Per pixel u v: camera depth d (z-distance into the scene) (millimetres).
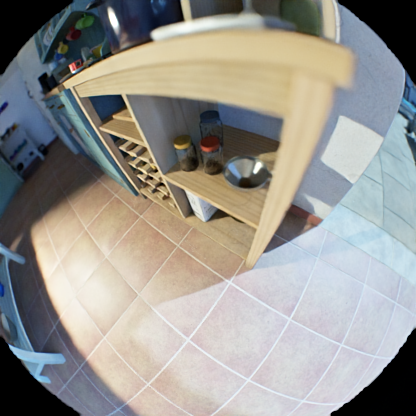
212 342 641
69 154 1839
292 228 888
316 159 590
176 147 512
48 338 635
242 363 565
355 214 852
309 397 365
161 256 915
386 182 921
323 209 752
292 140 185
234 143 650
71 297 817
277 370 513
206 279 814
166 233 990
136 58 195
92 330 699
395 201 818
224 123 763
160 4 184
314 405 311
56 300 805
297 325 616
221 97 210
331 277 700
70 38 442
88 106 563
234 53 128
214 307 733
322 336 553
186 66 195
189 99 525
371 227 780
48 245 1069
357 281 646
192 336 667
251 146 627
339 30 189
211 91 210
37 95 992
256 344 606
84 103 541
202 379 539
